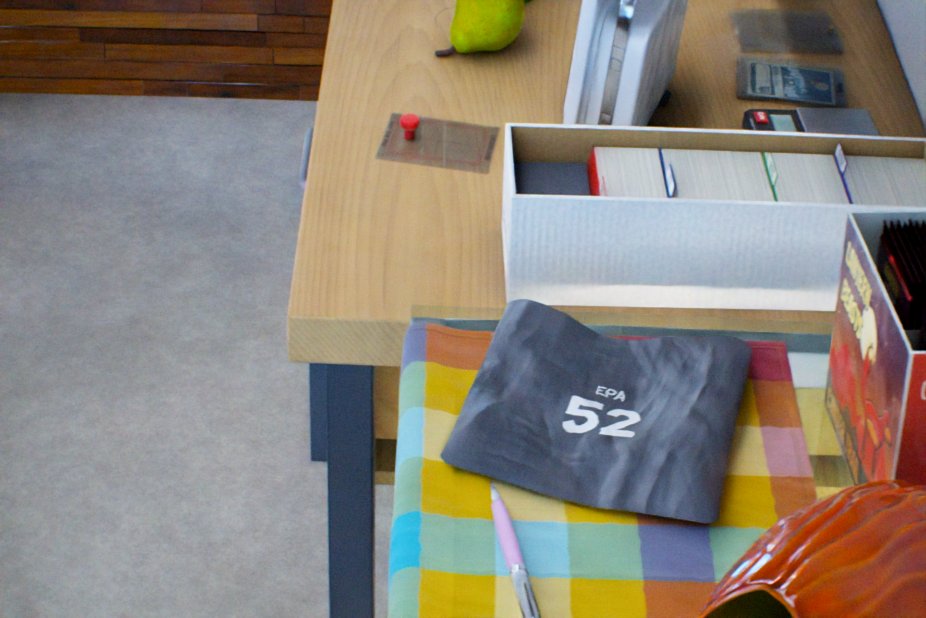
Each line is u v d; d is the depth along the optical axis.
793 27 1.888
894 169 1.534
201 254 3.288
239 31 3.431
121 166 3.500
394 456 1.593
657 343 1.330
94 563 2.654
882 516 1.013
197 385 2.996
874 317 1.189
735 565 1.029
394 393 1.564
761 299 1.487
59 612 2.570
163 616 2.584
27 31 3.406
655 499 1.192
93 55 3.436
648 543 1.179
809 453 1.608
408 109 1.699
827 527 1.009
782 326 1.475
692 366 1.300
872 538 0.999
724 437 1.236
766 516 1.207
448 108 1.705
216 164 3.527
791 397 1.308
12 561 2.641
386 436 1.583
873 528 1.005
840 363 1.266
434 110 1.701
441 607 1.117
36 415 2.904
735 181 1.498
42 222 3.334
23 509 2.730
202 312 3.153
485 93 1.732
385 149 1.641
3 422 2.884
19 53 3.425
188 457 2.855
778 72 1.801
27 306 3.129
